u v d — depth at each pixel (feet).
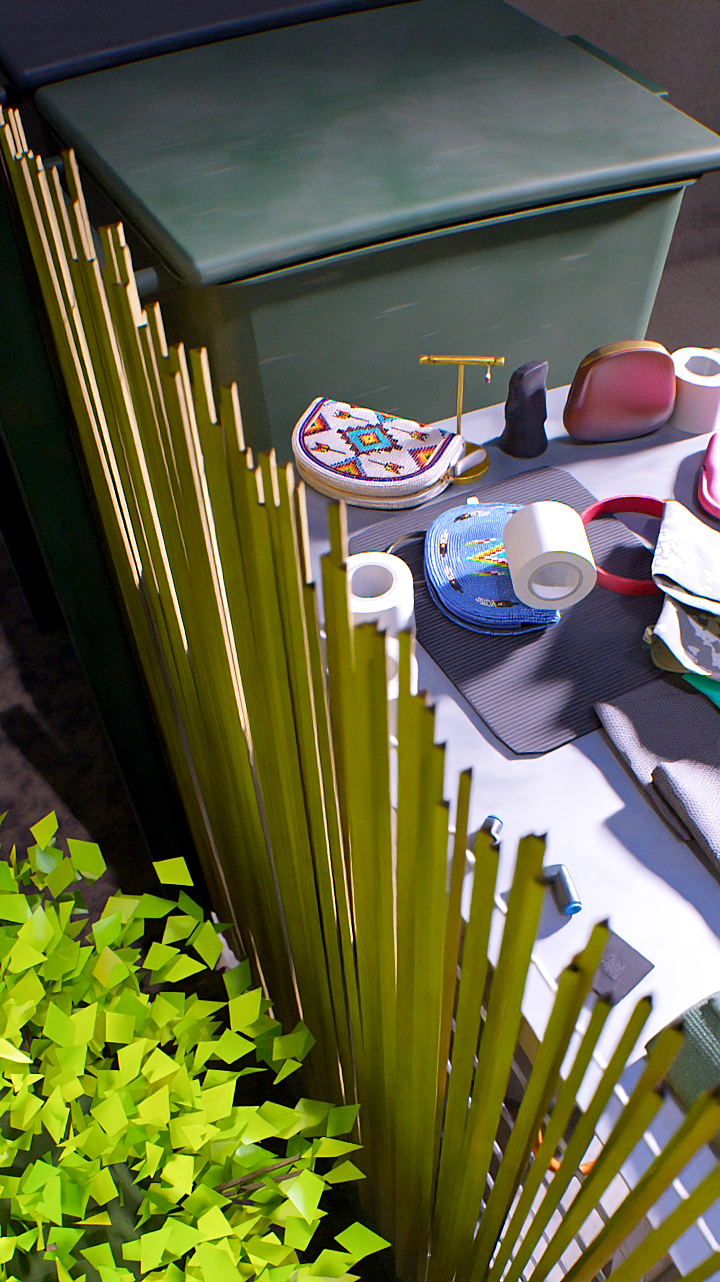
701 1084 1.965
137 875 5.232
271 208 2.710
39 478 2.665
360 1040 2.728
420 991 1.796
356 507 2.696
